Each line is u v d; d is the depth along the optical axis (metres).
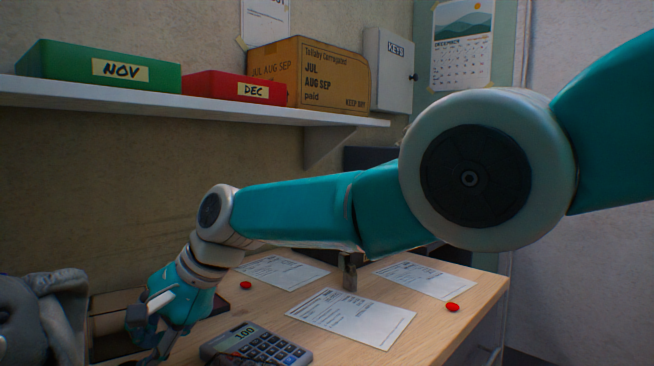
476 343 0.748
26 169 0.588
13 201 0.578
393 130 1.498
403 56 1.354
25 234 0.594
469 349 0.712
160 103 0.503
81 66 0.432
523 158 0.160
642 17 1.061
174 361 0.492
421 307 0.679
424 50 1.516
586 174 0.155
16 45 0.563
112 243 0.701
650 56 0.133
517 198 0.166
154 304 0.350
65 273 0.324
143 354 0.505
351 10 1.213
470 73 1.387
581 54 1.173
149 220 0.754
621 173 0.147
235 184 0.915
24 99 0.452
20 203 0.585
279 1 0.964
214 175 0.866
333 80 0.838
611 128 0.145
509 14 1.281
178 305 0.382
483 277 0.841
